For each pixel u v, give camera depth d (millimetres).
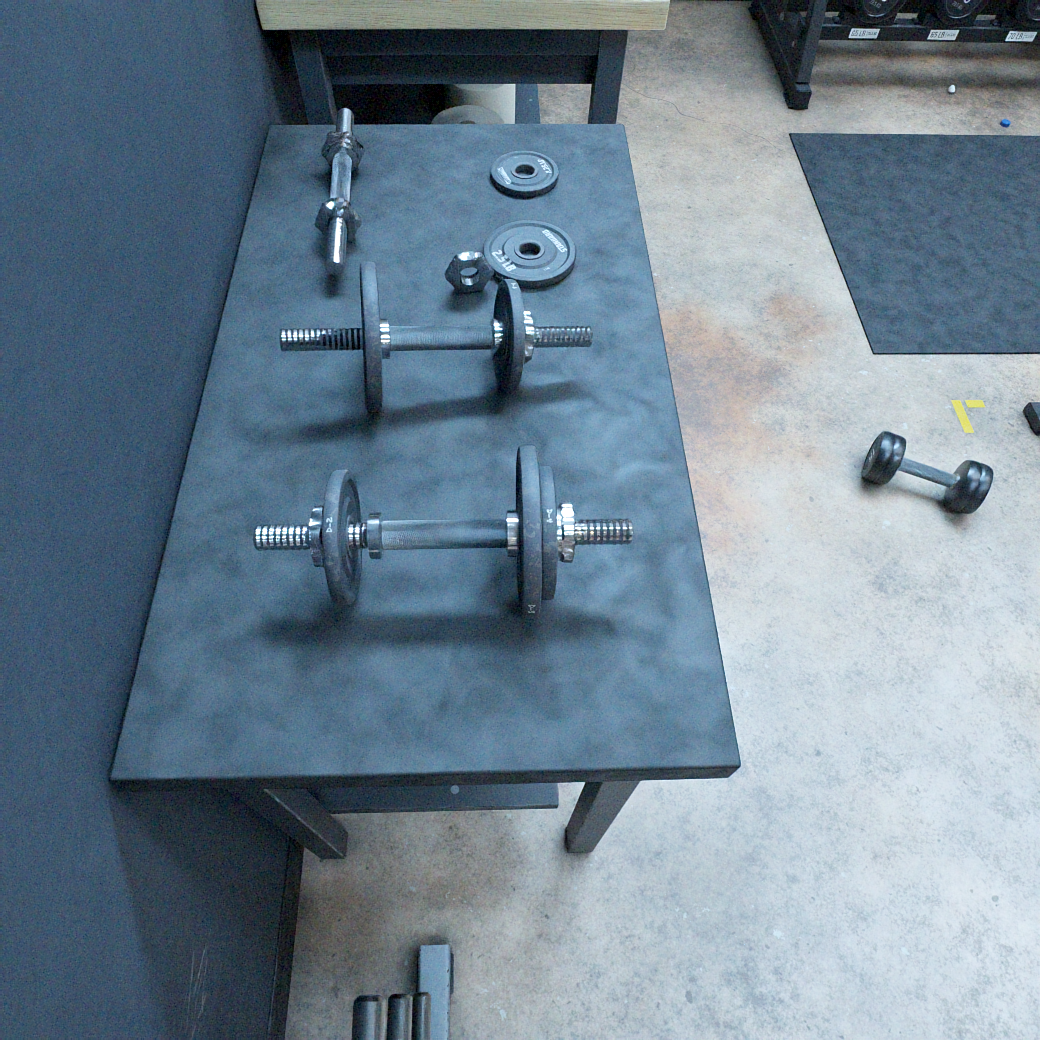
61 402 605
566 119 2533
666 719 695
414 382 905
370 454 848
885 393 1915
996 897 1309
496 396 895
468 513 809
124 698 702
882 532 1698
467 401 891
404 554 782
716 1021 1209
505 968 1245
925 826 1370
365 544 695
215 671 713
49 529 586
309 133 1170
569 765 672
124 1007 688
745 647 1549
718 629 1569
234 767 667
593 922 1282
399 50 1221
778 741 1449
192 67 884
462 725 690
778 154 2448
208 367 927
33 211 569
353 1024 591
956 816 1380
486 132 1178
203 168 917
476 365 921
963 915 1294
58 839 590
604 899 1301
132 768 665
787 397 1903
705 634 740
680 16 2918
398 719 692
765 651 1545
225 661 718
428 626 740
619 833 1358
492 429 869
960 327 2036
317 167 1125
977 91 2675
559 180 1116
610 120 1326
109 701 674
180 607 747
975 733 1461
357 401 888
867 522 1712
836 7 2595
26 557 556
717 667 723
